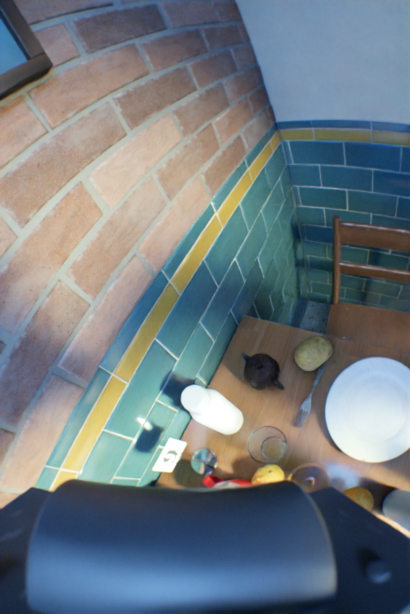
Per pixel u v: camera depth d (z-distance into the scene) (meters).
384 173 0.716
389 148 0.632
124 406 0.455
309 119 0.700
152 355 0.499
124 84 0.302
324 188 0.910
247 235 0.733
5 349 0.261
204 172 0.517
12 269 0.254
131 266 0.415
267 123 0.710
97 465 0.411
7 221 0.237
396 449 0.416
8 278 0.252
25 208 0.249
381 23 0.331
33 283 0.282
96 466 0.409
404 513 0.247
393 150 0.629
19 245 0.258
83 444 0.380
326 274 1.314
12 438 0.268
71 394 0.354
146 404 0.507
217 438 0.602
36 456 0.301
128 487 0.055
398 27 0.316
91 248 0.347
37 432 0.304
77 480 0.054
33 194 0.253
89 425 0.389
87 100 0.266
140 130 0.362
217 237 0.609
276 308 1.060
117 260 0.391
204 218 0.551
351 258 1.131
